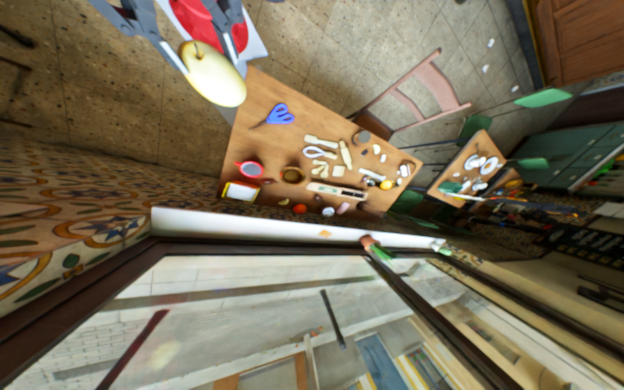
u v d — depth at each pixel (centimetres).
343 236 73.3
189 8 34.5
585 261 172.6
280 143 56.0
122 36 69.9
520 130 215.2
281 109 50.5
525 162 138.2
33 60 65.8
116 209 37.5
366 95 119.9
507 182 139.3
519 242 219.0
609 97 195.9
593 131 175.4
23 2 58.8
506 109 182.5
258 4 78.2
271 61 91.2
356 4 90.5
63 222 28.5
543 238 200.8
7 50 62.7
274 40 86.9
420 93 134.3
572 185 174.6
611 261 159.6
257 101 47.3
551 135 202.3
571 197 194.5
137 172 72.2
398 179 86.8
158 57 76.5
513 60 148.8
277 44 88.2
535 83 173.4
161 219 41.5
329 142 61.4
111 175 58.9
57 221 28.3
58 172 48.4
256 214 62.1
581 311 66.8
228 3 13.4
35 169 46.0
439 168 199.2
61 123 77.2
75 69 70.4
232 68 18.4
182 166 104.0
